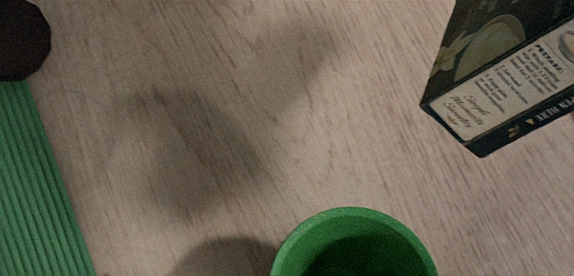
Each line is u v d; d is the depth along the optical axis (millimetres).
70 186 636
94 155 642
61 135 646
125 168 639
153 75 657
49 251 619
